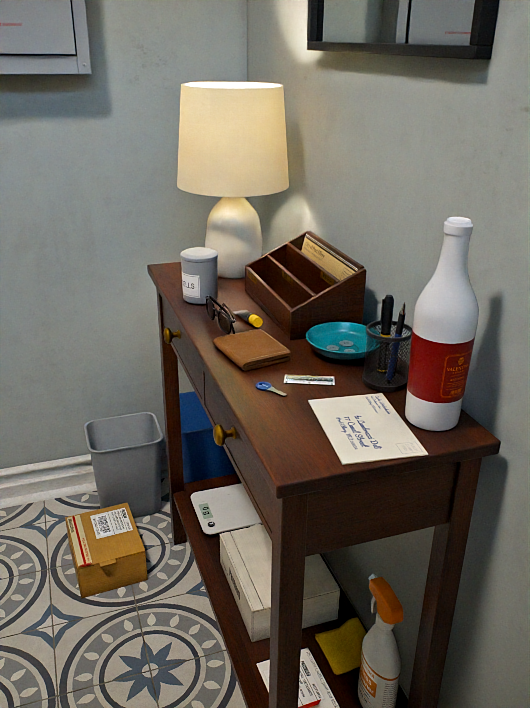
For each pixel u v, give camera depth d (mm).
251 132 1293
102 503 1910
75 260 1800
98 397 1990
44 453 2007
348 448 864
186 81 1705
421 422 907
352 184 1254
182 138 1346
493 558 979
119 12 1592
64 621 1615
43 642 1558
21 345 1848
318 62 1325
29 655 1525
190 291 1317
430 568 1027
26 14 1450
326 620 1393
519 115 808
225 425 1096
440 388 875
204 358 1106
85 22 1501
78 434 2018
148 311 1929
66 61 1520
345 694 1242
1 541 1866
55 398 1946
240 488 1776
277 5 1488
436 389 877
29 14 1452
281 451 860
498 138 849
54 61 1512
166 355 1611
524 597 922
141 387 2023
